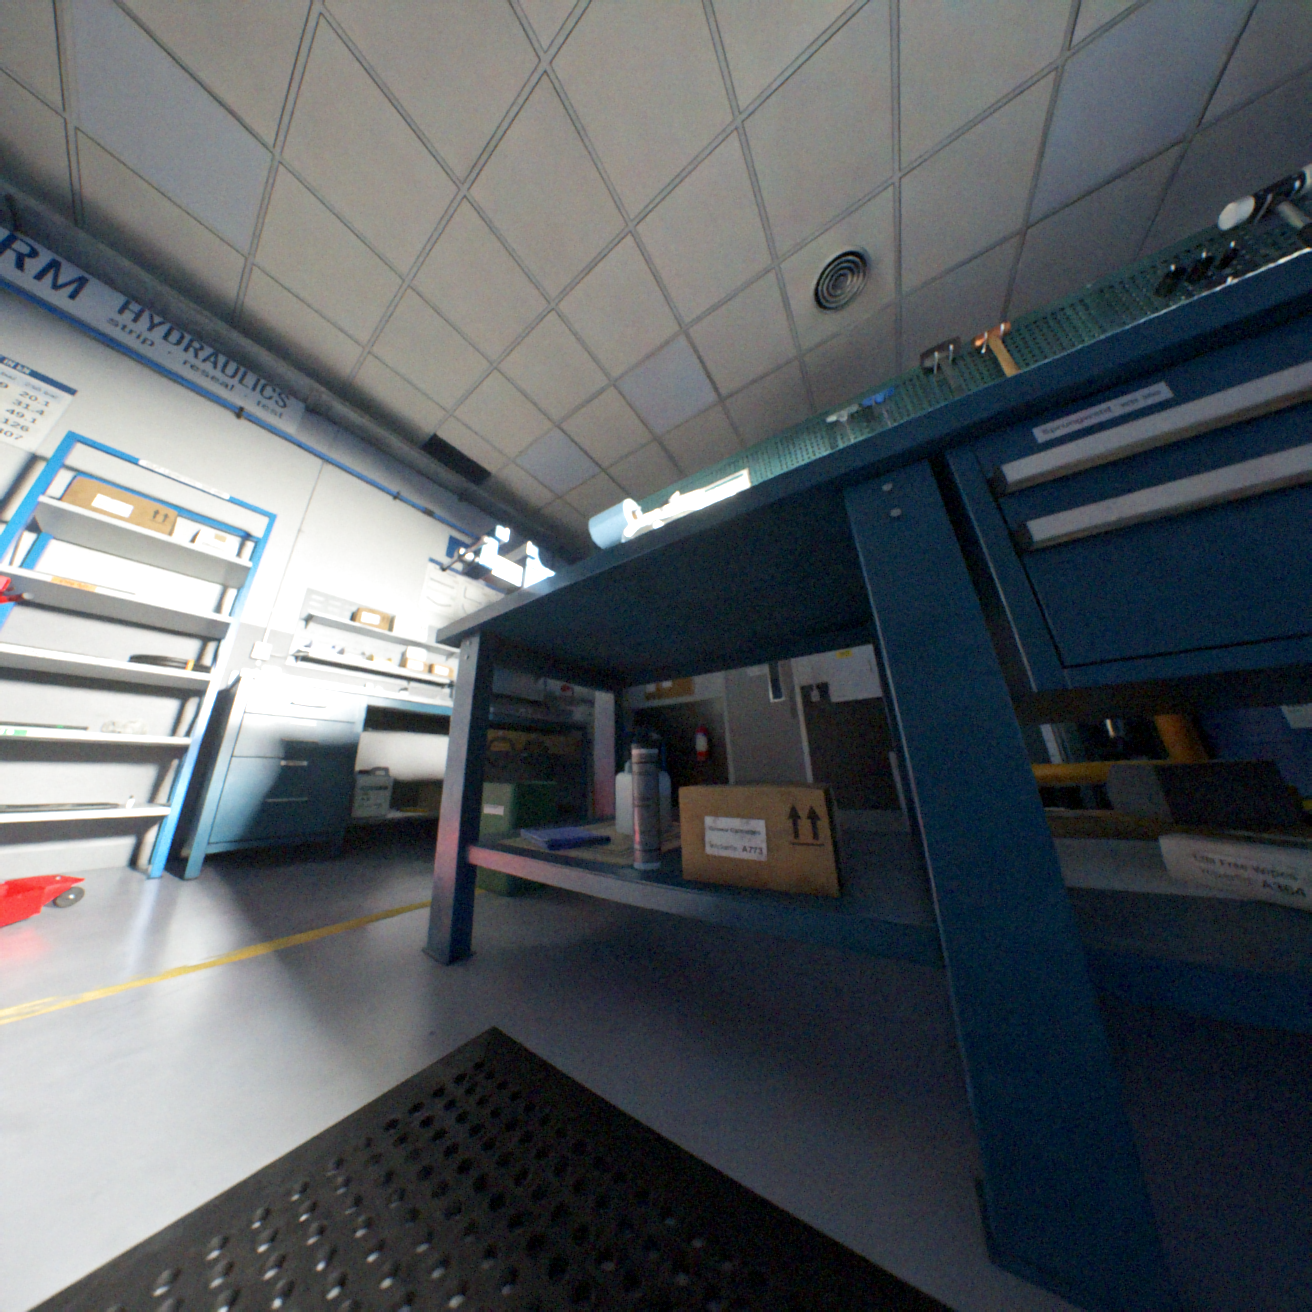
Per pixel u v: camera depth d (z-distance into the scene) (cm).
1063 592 35.6
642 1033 56.6
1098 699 41.0
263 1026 55.8
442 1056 51.3
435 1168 34.8
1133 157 146.6
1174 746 111.6
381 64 125.3
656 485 354.8
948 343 104.5
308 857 171.6
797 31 121.3
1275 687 37.0
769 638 115.1
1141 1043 47.3
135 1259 26.5
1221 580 29.3
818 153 150.5
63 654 122.4
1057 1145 26.9
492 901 118.3
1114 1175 24.9
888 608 45.0
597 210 168.3
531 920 103.1
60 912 95.6
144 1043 50.5
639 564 72.2
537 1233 29.5
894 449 46.1
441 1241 28.7
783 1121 40.6
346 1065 48.8
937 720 39.4
